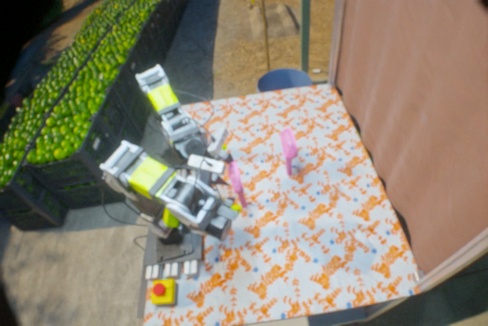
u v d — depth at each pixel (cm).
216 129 122.0
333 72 127.7
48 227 187.4
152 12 298.3
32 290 158.3
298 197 95.1
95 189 185.0
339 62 123.3
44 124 177.0
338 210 90.4
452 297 135.2
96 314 146.9
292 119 121.3
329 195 94.4
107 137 182.4
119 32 267.6
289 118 121.9
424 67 60.1
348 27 105.6
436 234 64.8
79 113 176.8
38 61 431.2
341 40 114.6
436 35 53.0
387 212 88.2
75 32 493.7
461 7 43.4
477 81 45.0
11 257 174.6
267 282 78.0
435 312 132.0
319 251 82.3
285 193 96.7
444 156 60.8
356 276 76.5
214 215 54.0
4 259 173.6
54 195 183.5
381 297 72.2
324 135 113.1
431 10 52.3
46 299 154.2
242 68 299.3
